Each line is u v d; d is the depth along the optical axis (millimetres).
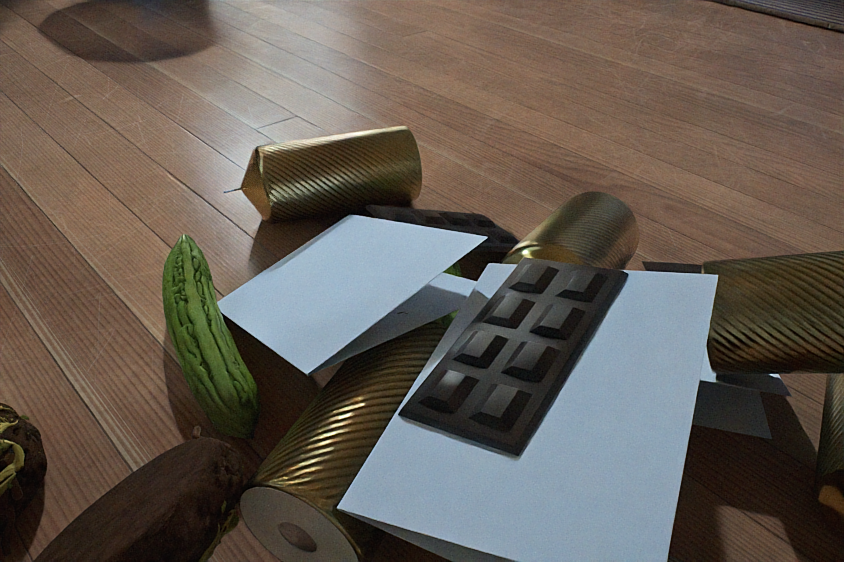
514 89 823
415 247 396
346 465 286
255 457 364
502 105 780
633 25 1070
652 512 229
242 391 364
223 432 363
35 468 333
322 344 337
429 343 352
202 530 258
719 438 386
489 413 278
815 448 383
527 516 241
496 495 252
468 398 294
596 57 934
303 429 304
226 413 359
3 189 584
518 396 284
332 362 325
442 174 636
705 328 298
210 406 364
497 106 777
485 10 1110
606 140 712
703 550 329
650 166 666
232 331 445
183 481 272
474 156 670
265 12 1053
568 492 245
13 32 928
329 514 269
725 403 408
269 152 519
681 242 555
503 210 586
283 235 541
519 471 258
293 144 530
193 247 468
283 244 531
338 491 277
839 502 317
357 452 292
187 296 420
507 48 952
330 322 356
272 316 399
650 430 259
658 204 605
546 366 297
